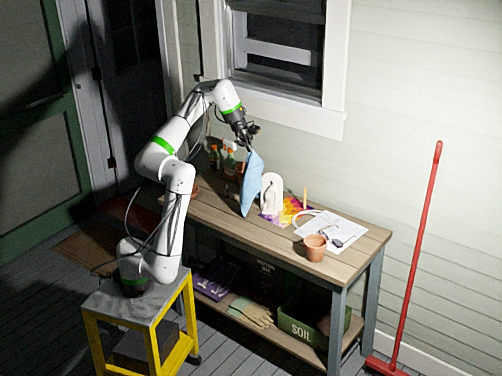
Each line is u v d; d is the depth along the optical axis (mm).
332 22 2268
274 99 2614
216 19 2673
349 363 2841
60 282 3467
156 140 2285
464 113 2092
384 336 2824
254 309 2861
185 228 3558
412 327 2698
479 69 1988
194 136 3157
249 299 2931
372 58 2245
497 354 2443
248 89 2695
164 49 2976
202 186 2895
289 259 2352
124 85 4056
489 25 1909
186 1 2761
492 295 2336
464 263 2359
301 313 2814
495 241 2228
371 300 2674
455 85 2070
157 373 2394
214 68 2804
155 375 2398
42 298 3341
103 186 4242
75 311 3235
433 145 2224
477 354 2517
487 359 2492
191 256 3647
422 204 2372
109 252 3716
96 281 3466
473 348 2519
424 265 2498
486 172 2132
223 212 2671
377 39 2195
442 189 2281
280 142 2747
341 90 2375
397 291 2662
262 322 2779
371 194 2528
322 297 2809
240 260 3227
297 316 2796
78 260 3649
